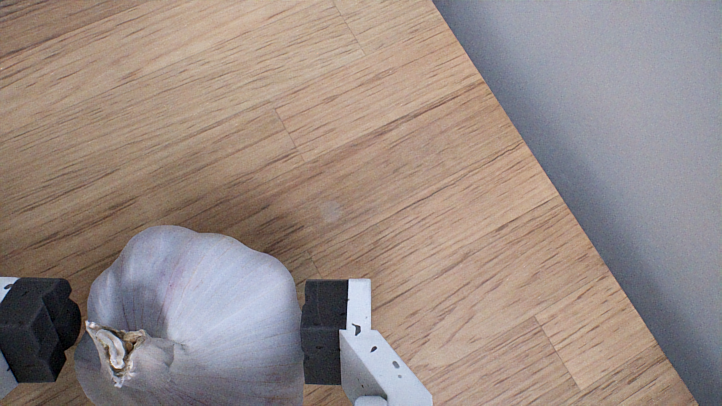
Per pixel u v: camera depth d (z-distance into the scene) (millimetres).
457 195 328
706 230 282
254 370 132
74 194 309
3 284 136
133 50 335
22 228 301
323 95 338
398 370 114
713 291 296
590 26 289
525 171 335
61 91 324
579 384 304
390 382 112
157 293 134
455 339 305
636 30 265
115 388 126
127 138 320
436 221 322
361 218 319
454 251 318
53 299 136
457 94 346
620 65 283
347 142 331
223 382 130
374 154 330
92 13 340
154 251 142
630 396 304
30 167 311
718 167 259
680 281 315
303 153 327
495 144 339
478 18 373
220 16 347
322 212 318
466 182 330
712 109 248
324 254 311
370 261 312
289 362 137
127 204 310
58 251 299
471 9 376
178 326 131
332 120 334
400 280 311
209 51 339
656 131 282
